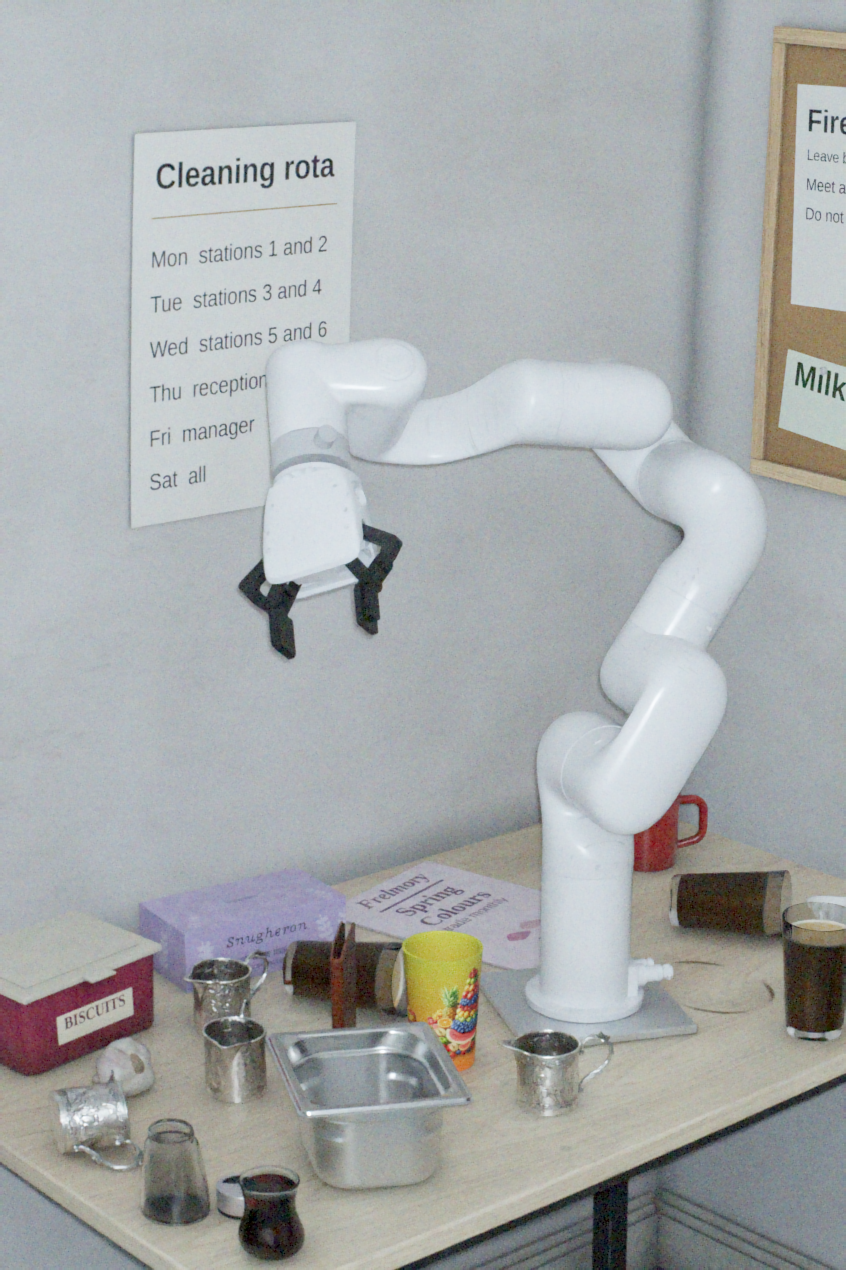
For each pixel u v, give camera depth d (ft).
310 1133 7.385
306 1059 7.672
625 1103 8.124
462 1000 8.187
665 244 10.643
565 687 10.671
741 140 10.563
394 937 9.307
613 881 8.600
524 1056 7.972
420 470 9.832
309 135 9.096
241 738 9.376
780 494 10.677
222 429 9.043
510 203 9.933
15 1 8.037
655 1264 11.738
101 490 8.690
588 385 8.298
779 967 9.290
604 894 8.591
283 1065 7.467
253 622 9.326
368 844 9.966
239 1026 8.033
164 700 9.065
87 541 8.681
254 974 8.848
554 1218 11.216
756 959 9.349
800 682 10.743
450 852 10.191
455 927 9.404
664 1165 11.700
